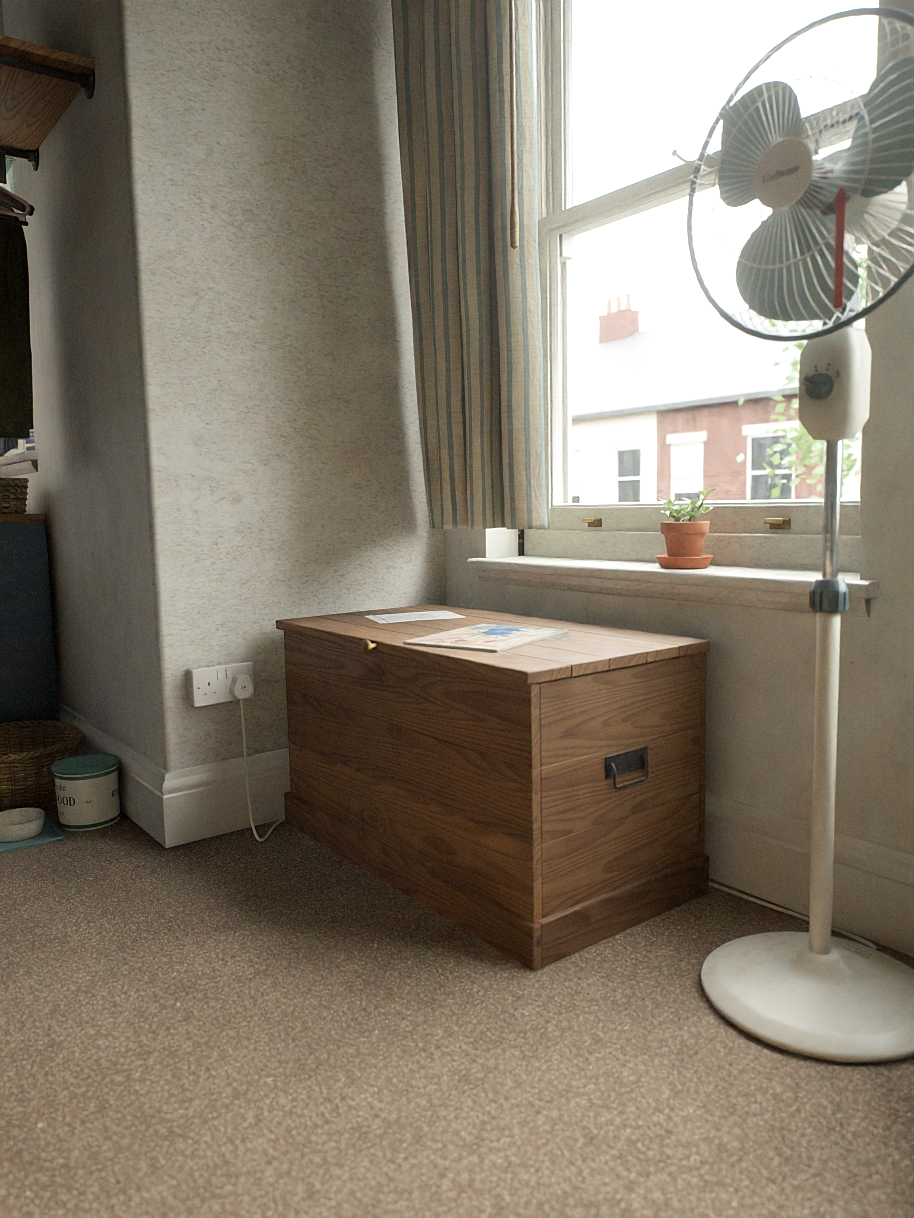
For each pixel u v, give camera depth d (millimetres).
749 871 1728
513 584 2236
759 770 1716
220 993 1417
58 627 2735
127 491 2092
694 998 1375
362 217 2226
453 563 2437
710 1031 1289
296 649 2068
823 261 1199
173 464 1988
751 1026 1270
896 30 1399
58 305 2424
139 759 2165
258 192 2057
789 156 1142
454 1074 1204
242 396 2073
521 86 1882
